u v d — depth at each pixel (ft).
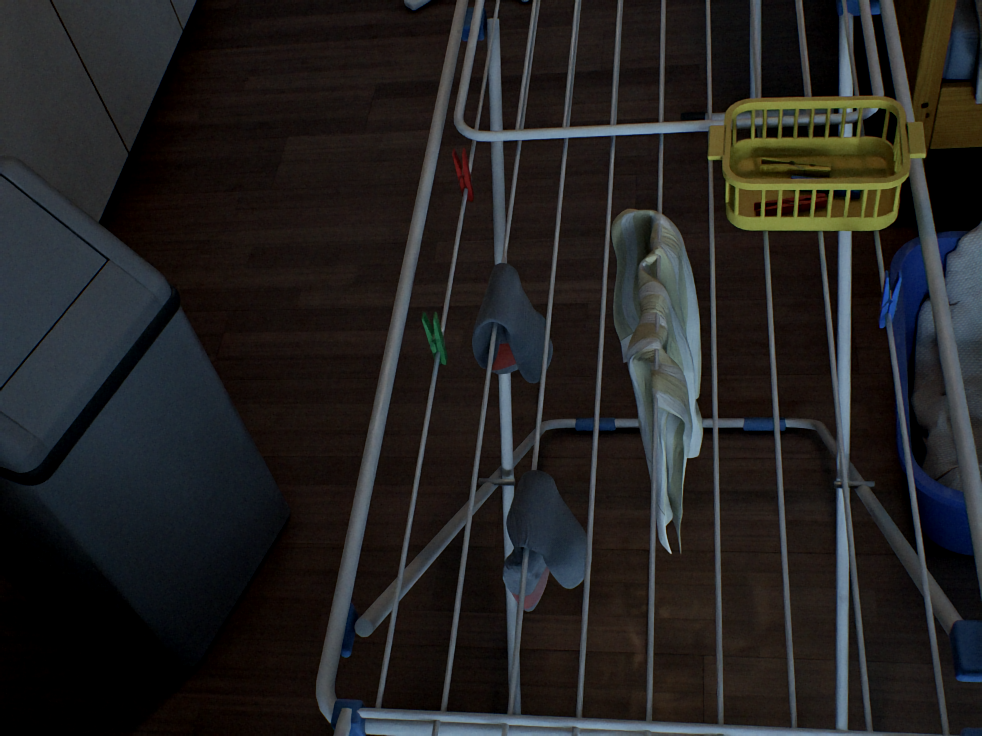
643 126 4.231
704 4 9.620
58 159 8.157
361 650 6.420
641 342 3.710
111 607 6.067
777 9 9.424
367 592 6.644
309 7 10.518
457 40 4.852
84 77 8.512
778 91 8.794
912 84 6.950
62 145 8.210
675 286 3.994
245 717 6.280
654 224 4.022
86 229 5.227
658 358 3.639
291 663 6.438
